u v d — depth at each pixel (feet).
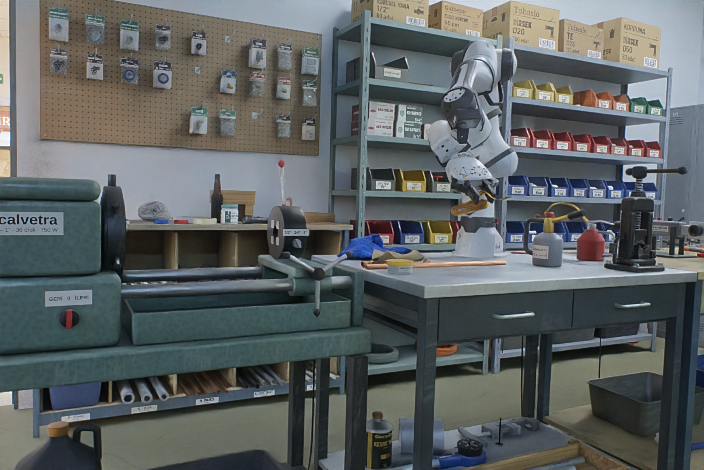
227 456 5.425
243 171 10.449
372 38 10.934
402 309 5.113
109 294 4.014
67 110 9.070
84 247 3.924
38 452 4.362
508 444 7.001
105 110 9.309
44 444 4.415
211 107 10.045
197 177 10.097
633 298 5.617
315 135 10.933
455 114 5.103
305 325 4.664
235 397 9.346
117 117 9.394
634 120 13.484
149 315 4.125
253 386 9.455
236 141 10.279
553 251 5.952
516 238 11.748
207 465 5.336
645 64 13.175
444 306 4.631
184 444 8.035
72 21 9.016
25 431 8.307
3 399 9.523
